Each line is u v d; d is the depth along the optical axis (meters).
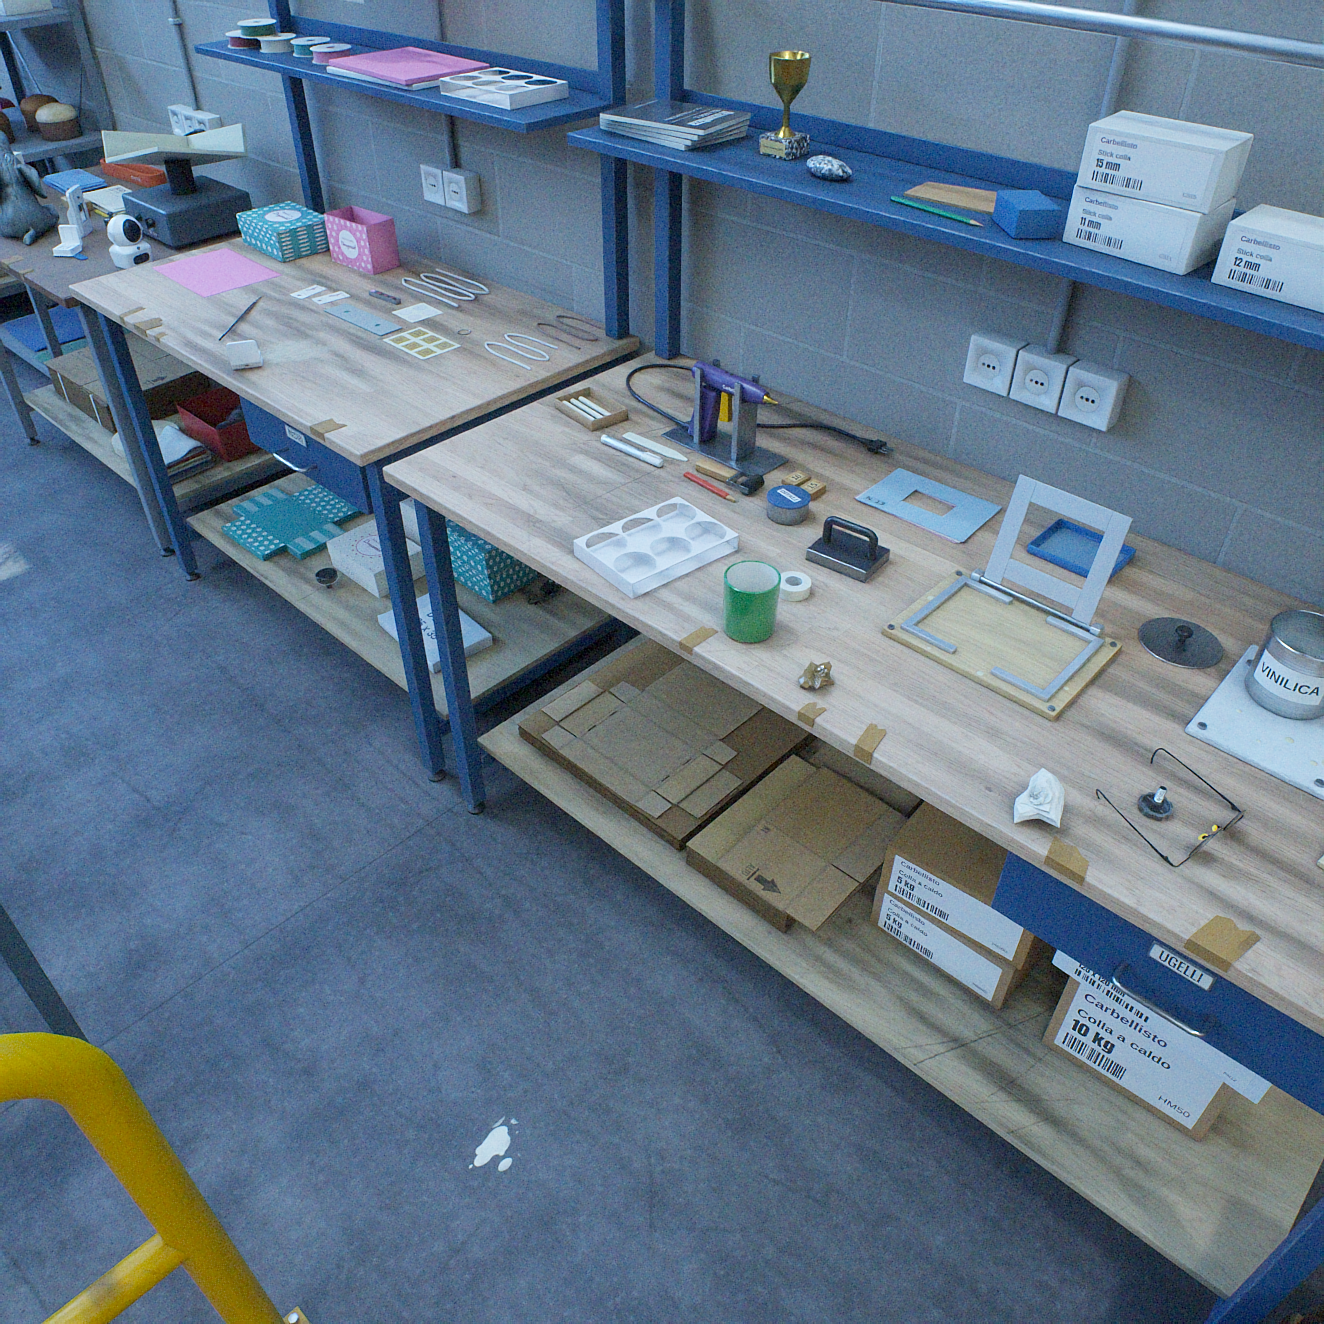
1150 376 1.620
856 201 1.526
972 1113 1.729
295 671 2.848
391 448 1.972
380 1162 1.830
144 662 2.874
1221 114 1.384
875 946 1.968
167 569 3.216
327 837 2.401
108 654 2.900
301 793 2.505
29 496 3.550
